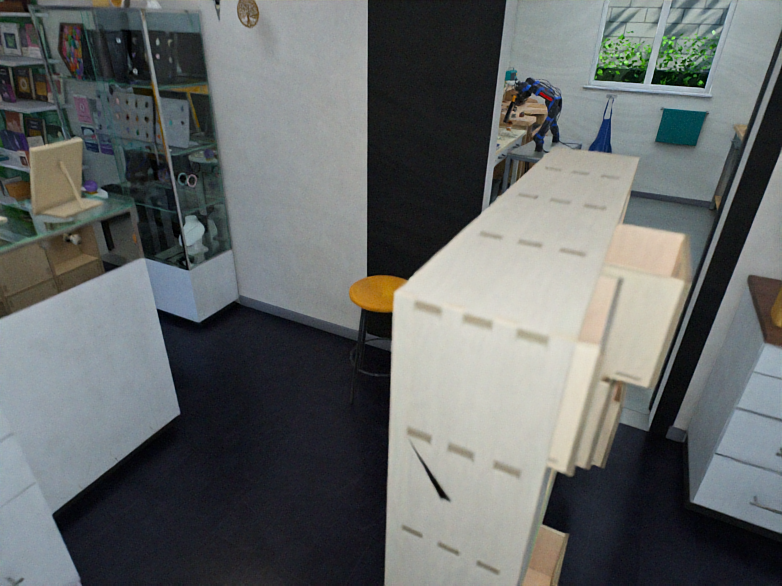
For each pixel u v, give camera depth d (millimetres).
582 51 5453
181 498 2039
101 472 2053
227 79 2698
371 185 2572
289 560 1818
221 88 2741
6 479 1351
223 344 2998
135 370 2087
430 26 2117
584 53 5453
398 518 1034
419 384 850
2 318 1576
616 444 2365
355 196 2644
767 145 1774
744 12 4731
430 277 847
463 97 2178
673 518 2017
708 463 1879
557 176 1431
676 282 913
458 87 2170
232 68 2654
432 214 2484
